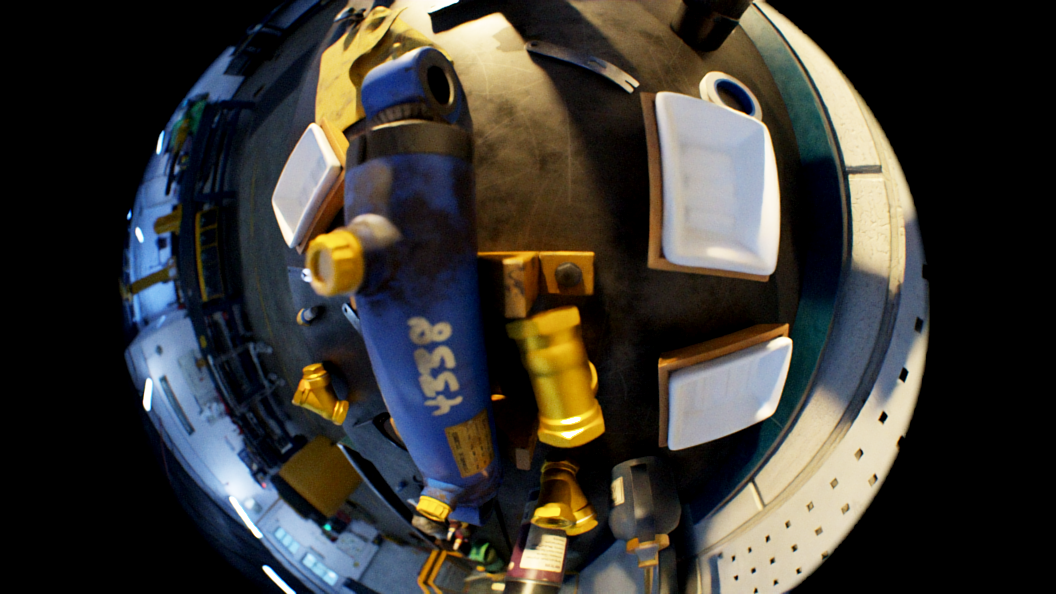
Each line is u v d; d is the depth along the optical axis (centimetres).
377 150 7.7
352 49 12.4
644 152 13.9
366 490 279.5
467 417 13.2
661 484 17.9
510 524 45.9
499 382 22.3
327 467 193.7
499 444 18.9
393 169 8.2
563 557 16.6
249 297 185.7
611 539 47.1
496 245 18.3
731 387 15.7
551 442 13.2
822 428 8.8
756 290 14.9
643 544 12.6
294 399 22.5
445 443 12.8
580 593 45.3
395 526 360.3
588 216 16.4
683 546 22.4
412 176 8.6
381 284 9.2
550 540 18.4
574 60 11.4
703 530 20.3
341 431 208.2
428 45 11.6
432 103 9.0
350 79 13.2
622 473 21.6
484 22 10.9
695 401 16.4
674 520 13.8
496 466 16.8
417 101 8.2
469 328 12.4
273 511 333.2
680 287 16.5
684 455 21.4
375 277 8.5
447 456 13.2
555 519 18.4
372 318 10.3
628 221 15.9
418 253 9.6
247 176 132.3
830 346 10.6
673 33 8.0
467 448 13.6
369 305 10.1
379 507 309.3
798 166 9.7
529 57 12.4
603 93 12.8
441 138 8.7
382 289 9.3
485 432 14.7
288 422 278.5
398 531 384.9
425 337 10.7
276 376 219.6
